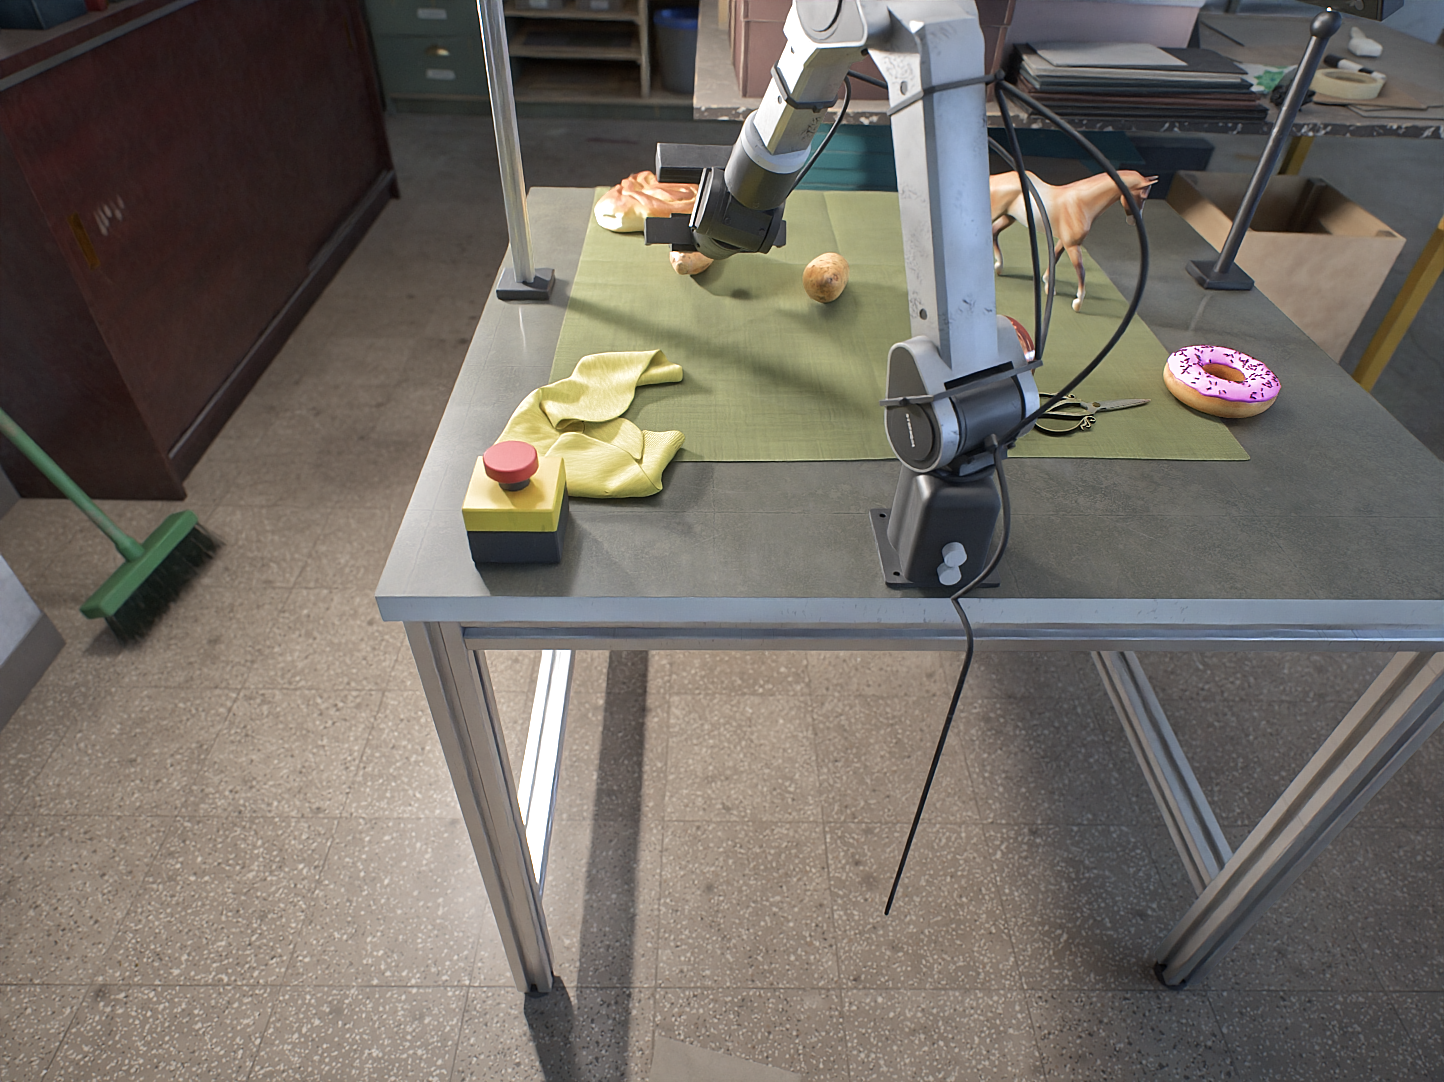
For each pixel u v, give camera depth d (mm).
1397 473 805
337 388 2272
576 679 1578
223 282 2072
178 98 1885
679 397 865
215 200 2033
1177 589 682
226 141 2075
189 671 1568
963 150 554
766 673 1601
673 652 1632
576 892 1283
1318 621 694
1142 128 1343
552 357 918
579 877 1300
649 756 1461
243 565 1774
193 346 1955
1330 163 3826
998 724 1529
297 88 2486
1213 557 711
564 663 1318
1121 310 1031
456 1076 1101
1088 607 678
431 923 1243
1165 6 1379
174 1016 1144
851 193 1273
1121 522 741
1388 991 1209
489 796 851
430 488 750
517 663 1602
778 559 695
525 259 1002
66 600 1689
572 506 737
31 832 1330
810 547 707
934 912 1275
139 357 1769
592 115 3992
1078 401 869
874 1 534
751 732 1503
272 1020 1143
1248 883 1015
